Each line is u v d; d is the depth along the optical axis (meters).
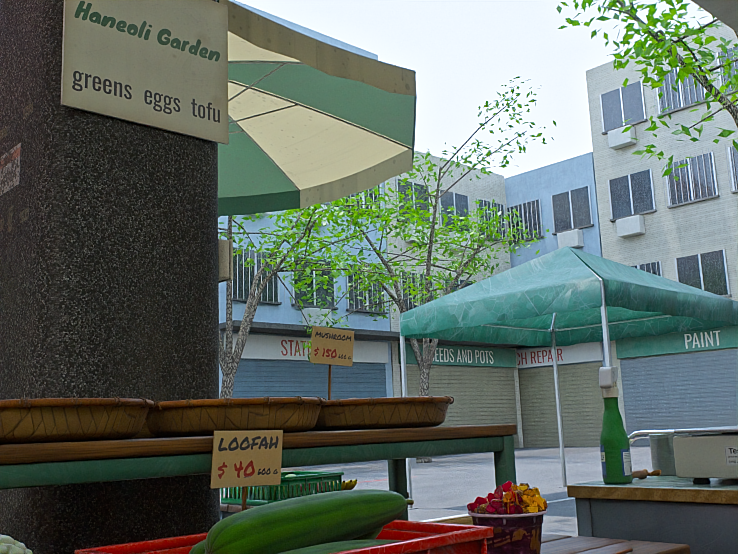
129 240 1.463
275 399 1.200
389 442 1.342
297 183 4.176
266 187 4.192
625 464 1.547
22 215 1.470
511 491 1.184
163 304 1.489
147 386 1.442
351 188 3.934
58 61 1.453
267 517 0.855
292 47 2.487
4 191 1.547
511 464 1.542
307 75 3.170
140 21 1.543
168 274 1.506
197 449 1.094
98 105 1.456
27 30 1.542
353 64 2.658
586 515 1.555
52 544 1.306
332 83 3.173
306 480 3.268
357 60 2.674
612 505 1.520
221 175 4.086
